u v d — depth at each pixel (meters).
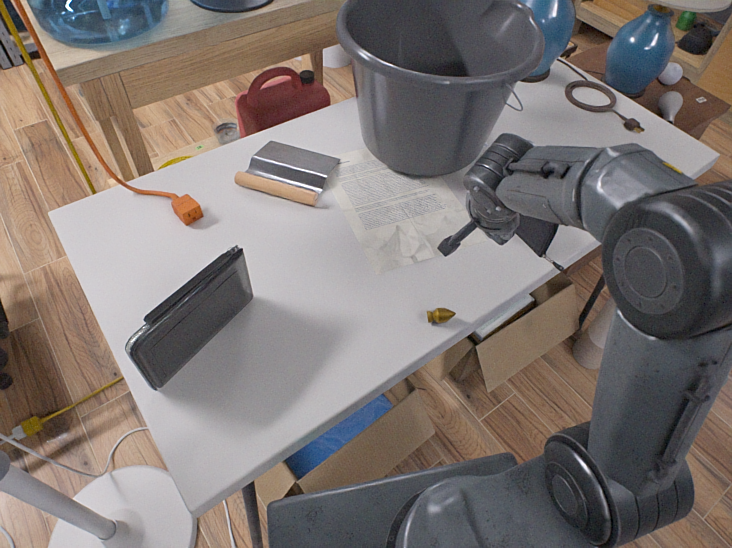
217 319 0.686
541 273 0.817
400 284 0.787
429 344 0.724
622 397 0.354
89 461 1.295
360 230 0.852
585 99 1.140
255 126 1.605
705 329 0.283
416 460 1.346
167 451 0.610
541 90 1.152
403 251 0.828
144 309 0.733
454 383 1.492
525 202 0.432
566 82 1.180
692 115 1.341
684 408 0.333
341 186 0.916
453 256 0.828
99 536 1.059
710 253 0.263
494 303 0.775
